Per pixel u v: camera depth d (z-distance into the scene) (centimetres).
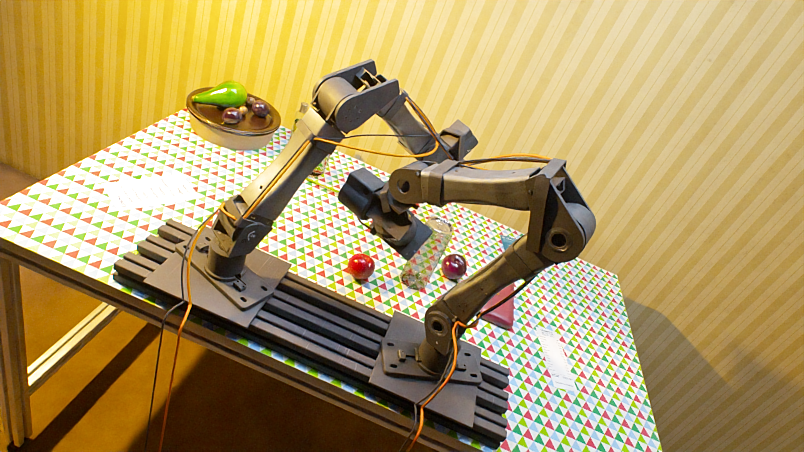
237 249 84.6
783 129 133.2
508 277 74.5
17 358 109.9
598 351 120.4
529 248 69.9
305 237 115.3
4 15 168.5
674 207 149.8
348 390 86.6
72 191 100.7
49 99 181.2
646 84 135.2
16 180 197.0
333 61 151.2
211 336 87.2
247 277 91.3
